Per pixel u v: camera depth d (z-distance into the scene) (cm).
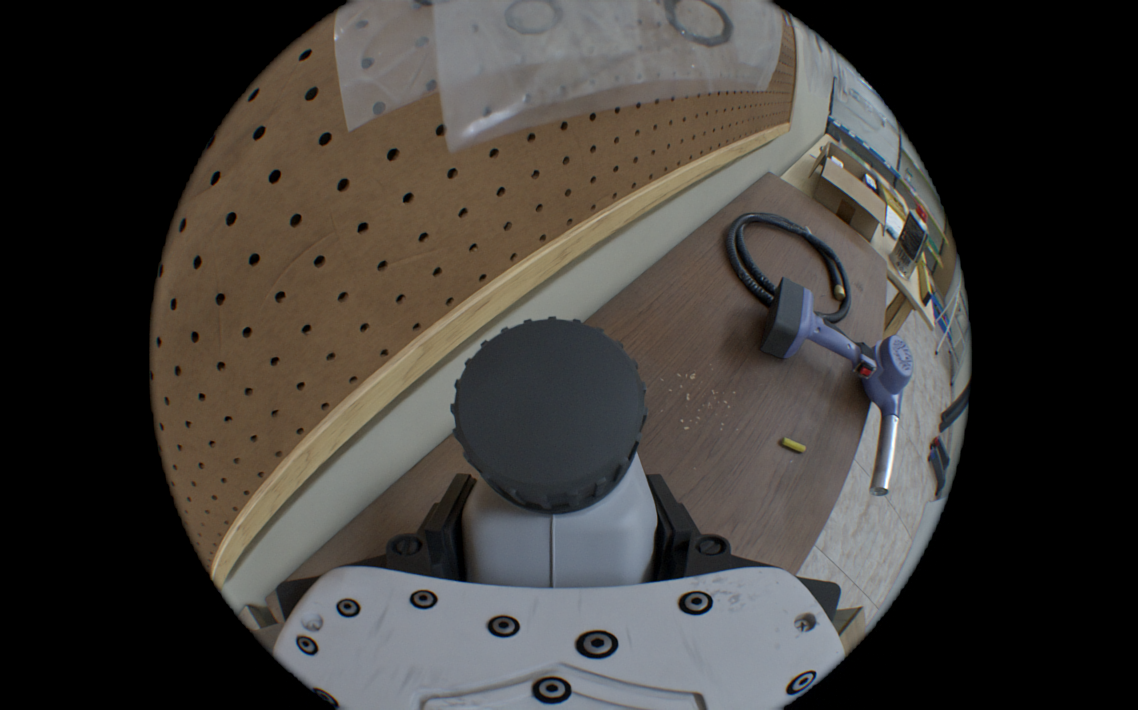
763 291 40.2
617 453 6.1
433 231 16.3
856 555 76.3
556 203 21.5
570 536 7.7
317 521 24.9
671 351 37.8
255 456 13.6
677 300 41.6
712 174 41.6
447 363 27.6
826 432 30.8
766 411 33.1
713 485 29.7
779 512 27.1
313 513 23.9
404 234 15.0
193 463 8.6
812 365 35.5
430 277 18.0
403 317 18.3
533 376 7.0
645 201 27.9
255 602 18.7
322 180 9.9
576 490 5.9
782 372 35.4
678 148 27.0
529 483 5.9
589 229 24.9
